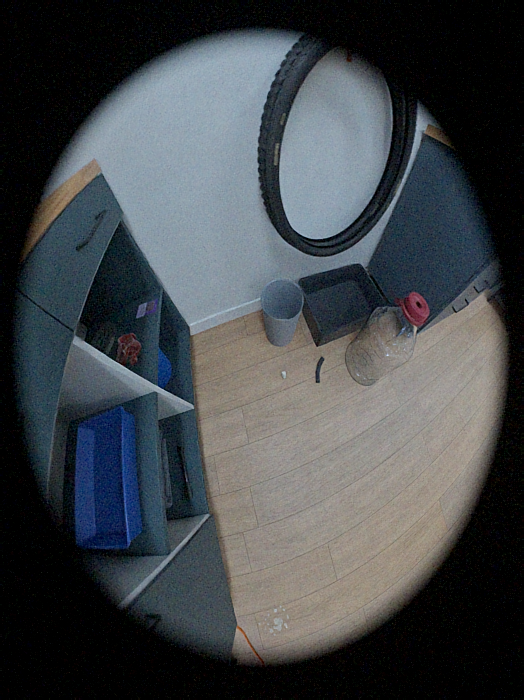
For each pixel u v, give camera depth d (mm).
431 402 774
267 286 860
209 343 1063
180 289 801
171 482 650
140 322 622
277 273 943
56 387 170
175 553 333
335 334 907
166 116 301
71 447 421
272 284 876
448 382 801
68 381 295
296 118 391
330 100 354
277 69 280
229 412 884
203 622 279
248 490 723
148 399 487
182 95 277
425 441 697
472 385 758
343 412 831
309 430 815
